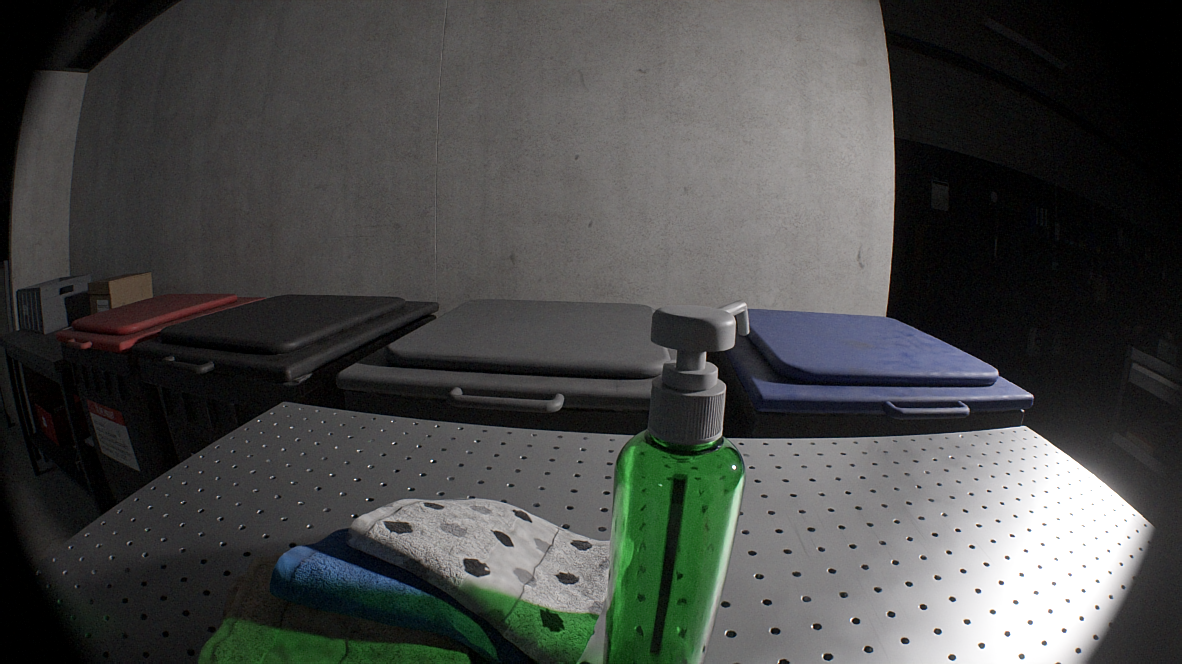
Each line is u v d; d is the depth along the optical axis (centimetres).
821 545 29.4
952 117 330.8
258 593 18.4
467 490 37.3
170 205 145.0
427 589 19.3
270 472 36.2
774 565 27.9
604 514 34.7
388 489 36.3
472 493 36.9
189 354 72.2
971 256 317.4
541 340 80.5
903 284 369.6
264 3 125.0
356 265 141.6
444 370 71.3
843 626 21.4
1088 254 327.9
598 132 127.1
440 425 49.5
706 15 116.7
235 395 73.4
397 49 126.5
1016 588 19.1
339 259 141.7
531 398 65.6
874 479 37.6
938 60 320.0
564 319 97.9
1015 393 58.4
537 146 129.4
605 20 119.9
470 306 110.4
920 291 341.5
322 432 45.4
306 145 135.2
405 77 128.2
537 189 131.9
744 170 125.2
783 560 28.3
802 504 34.9
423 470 39.9
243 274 146.8
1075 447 189.8
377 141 133.0
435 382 66.7
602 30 120.7
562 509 35.3
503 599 19.5
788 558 28.4
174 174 142.2
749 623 22.9
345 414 50.5
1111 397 138.1
